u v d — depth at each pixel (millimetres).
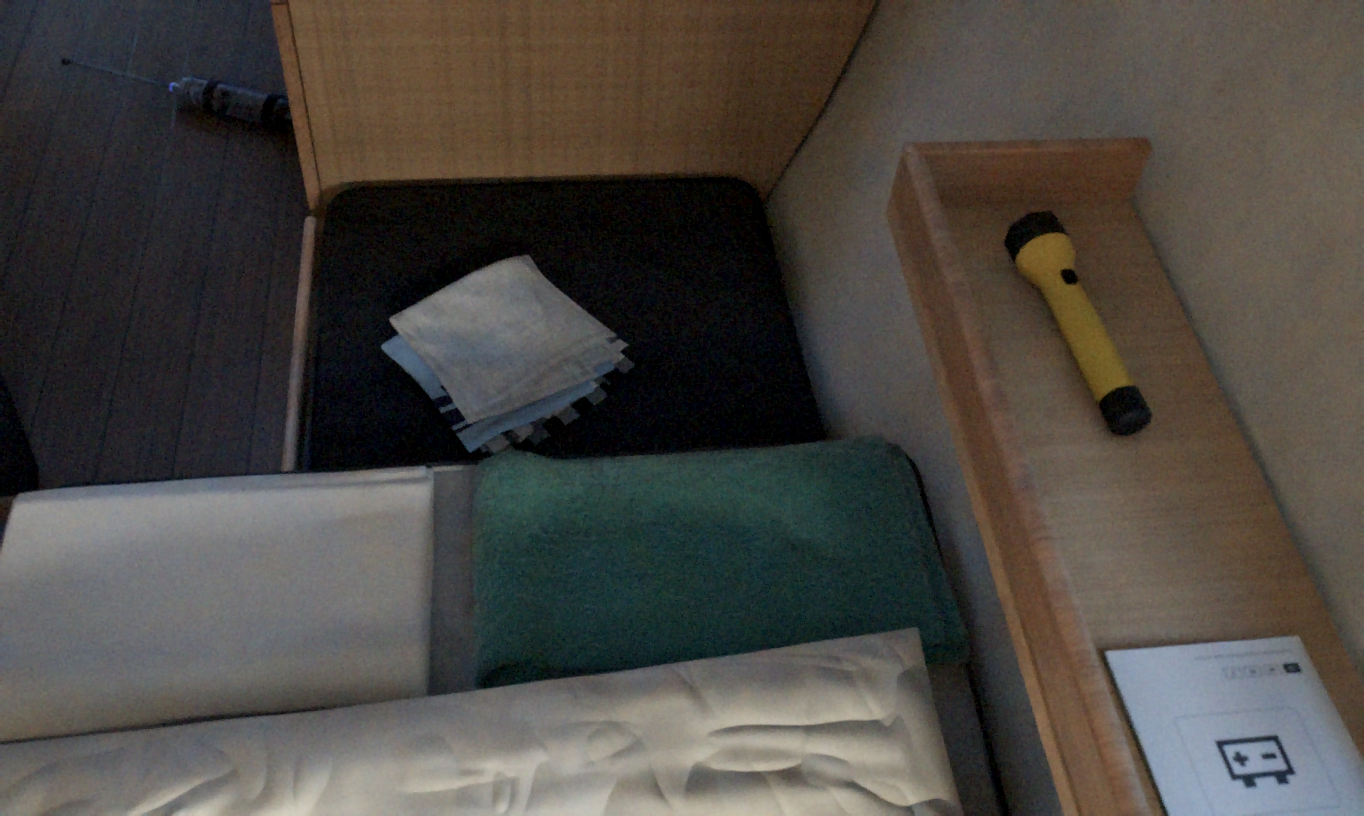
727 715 710
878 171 1308
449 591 912
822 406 1309
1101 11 941
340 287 1299
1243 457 720
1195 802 573
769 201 1534
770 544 934
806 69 1402
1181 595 654
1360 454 659
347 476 975
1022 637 632
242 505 945
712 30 1349
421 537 934
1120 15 916
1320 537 680
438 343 1216
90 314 1911
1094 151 833
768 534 940
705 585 905
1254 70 765
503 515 919
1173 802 572
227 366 1861
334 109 1363
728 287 1334
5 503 1008
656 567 914
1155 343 778
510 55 1341
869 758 711
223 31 2423
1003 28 1084
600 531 933
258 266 2004
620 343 1256
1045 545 614
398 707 717
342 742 679
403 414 1185
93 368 1841
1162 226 843
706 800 661
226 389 1832
